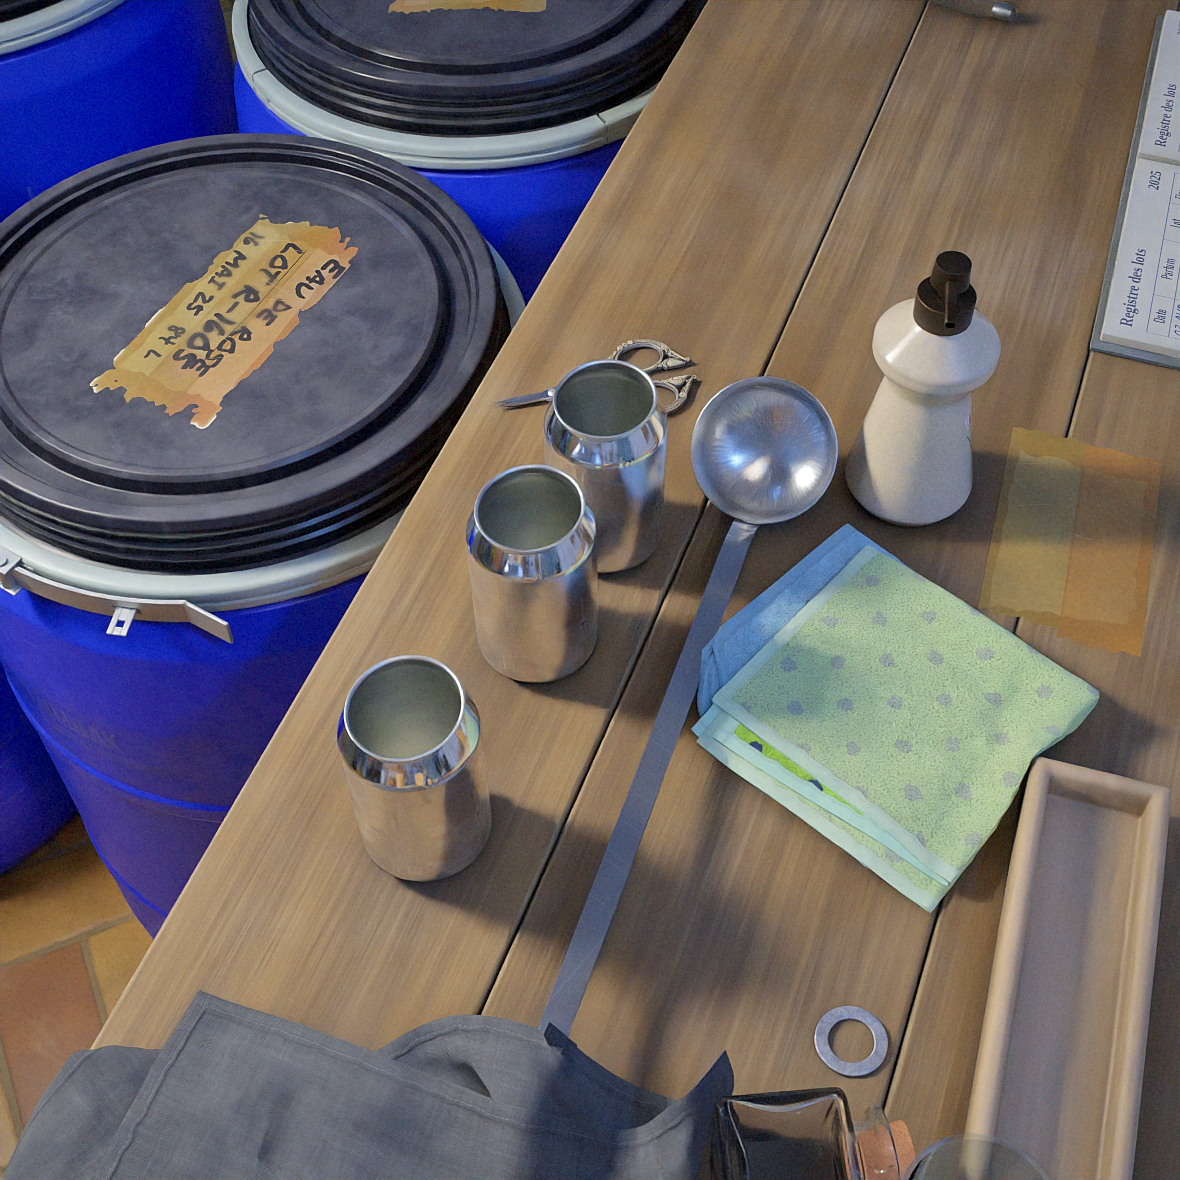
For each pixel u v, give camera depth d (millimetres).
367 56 1376
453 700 770
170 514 1046
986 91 1194
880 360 852
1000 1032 718
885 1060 739
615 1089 726
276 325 1160
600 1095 721
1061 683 839
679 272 1071
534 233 1418
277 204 1245
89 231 1228
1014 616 894
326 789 830
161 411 1109
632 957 772
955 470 902
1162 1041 743
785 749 825
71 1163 710
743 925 782
